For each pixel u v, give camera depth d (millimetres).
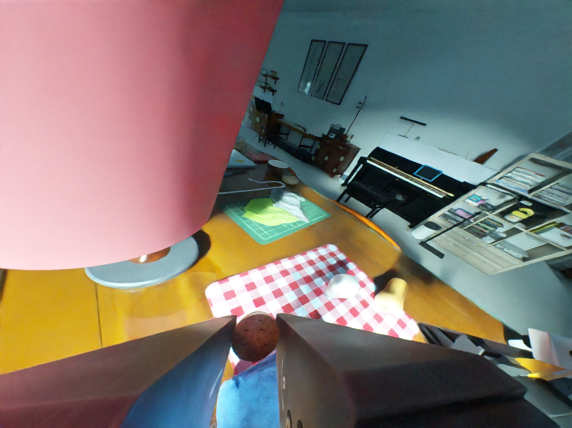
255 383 208
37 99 54
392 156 2428
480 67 1842
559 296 2188
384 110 2625
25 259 122
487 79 1835
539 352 167
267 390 208
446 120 2170
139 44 57
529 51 1608
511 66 1704
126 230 132
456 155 2045
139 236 149
